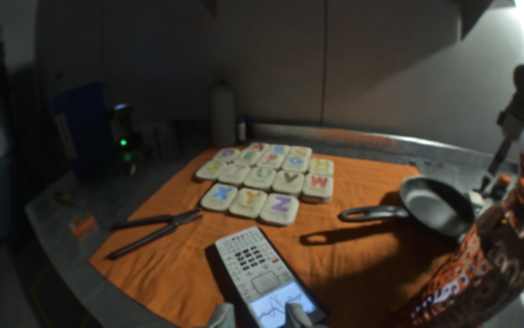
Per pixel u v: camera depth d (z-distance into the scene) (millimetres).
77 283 188
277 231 338
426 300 106
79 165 445
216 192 422
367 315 193
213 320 95
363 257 279
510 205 57
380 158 574
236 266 259
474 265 69
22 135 875
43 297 534
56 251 225
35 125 1291
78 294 171
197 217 355
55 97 324
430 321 90
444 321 77
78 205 349
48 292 602
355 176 487
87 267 223
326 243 311
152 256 275
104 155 571
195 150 637
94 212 350
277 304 211
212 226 347
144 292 215
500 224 60
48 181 1594
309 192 405
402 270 244
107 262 245
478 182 427
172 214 370
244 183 436
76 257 233
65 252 232
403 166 527
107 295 192
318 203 402
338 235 324
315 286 243
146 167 541
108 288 203
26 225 912
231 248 288
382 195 414
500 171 472
